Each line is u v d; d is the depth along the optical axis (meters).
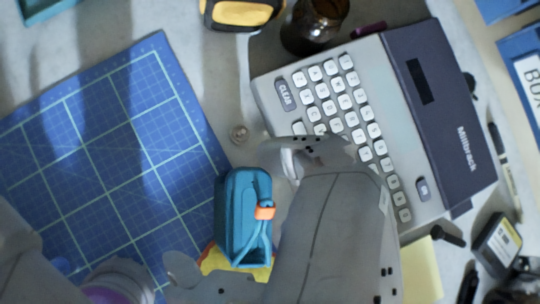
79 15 0.378
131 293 0.252
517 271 0.466
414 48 0.388
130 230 0.374
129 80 0.382
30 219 0.354
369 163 0.384
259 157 0.263
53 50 0.371
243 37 0.411
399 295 0.178
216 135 0.399
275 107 0.384
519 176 0.474
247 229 0.285
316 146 0.218
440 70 0.393
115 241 0.370
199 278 0.183
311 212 0.155
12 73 0.361
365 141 0.383
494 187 0.463
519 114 0.457
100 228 0.368
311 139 0.231
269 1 0.326
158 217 0.380
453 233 0.446
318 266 0.136
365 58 0.382
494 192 0.463
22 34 0.365
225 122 0.402
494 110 0.471
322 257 0.138
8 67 0.360
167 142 0.386
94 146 0.372
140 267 0.337
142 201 0.378
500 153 0.457
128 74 0.382
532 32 0.204
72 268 0.359
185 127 0.390
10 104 0.359
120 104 0.379
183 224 0.384
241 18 0.354
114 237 0.370
